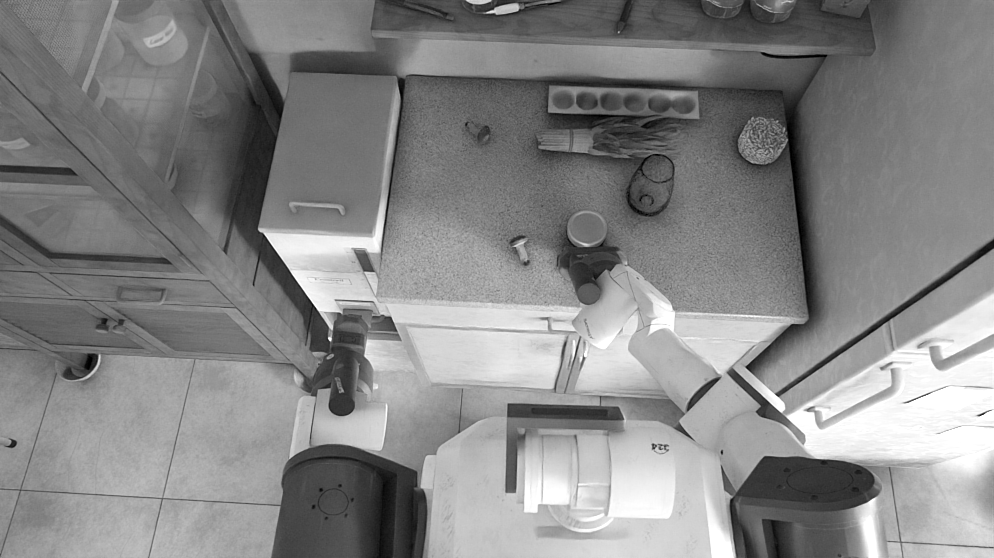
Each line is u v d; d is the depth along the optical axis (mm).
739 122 1468
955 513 1926
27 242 1261
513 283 1333
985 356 1047
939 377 1144
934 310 943
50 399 2073
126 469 1993
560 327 1463
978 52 876
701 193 1404
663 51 1416
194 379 2092
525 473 508
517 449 536
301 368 1939
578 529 567
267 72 1546
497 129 1467
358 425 958
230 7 1372
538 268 1345
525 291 1327
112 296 1490
